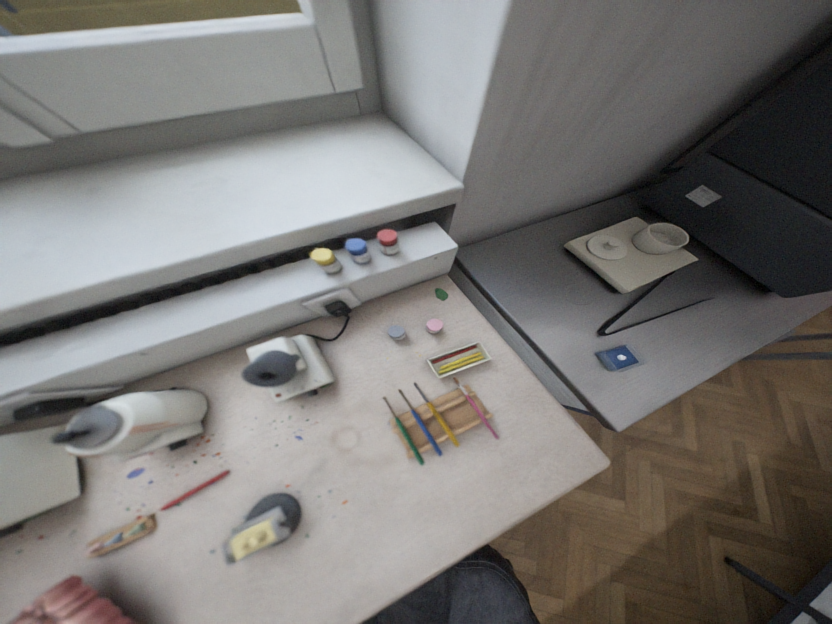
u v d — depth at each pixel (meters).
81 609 0.217
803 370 1.222
